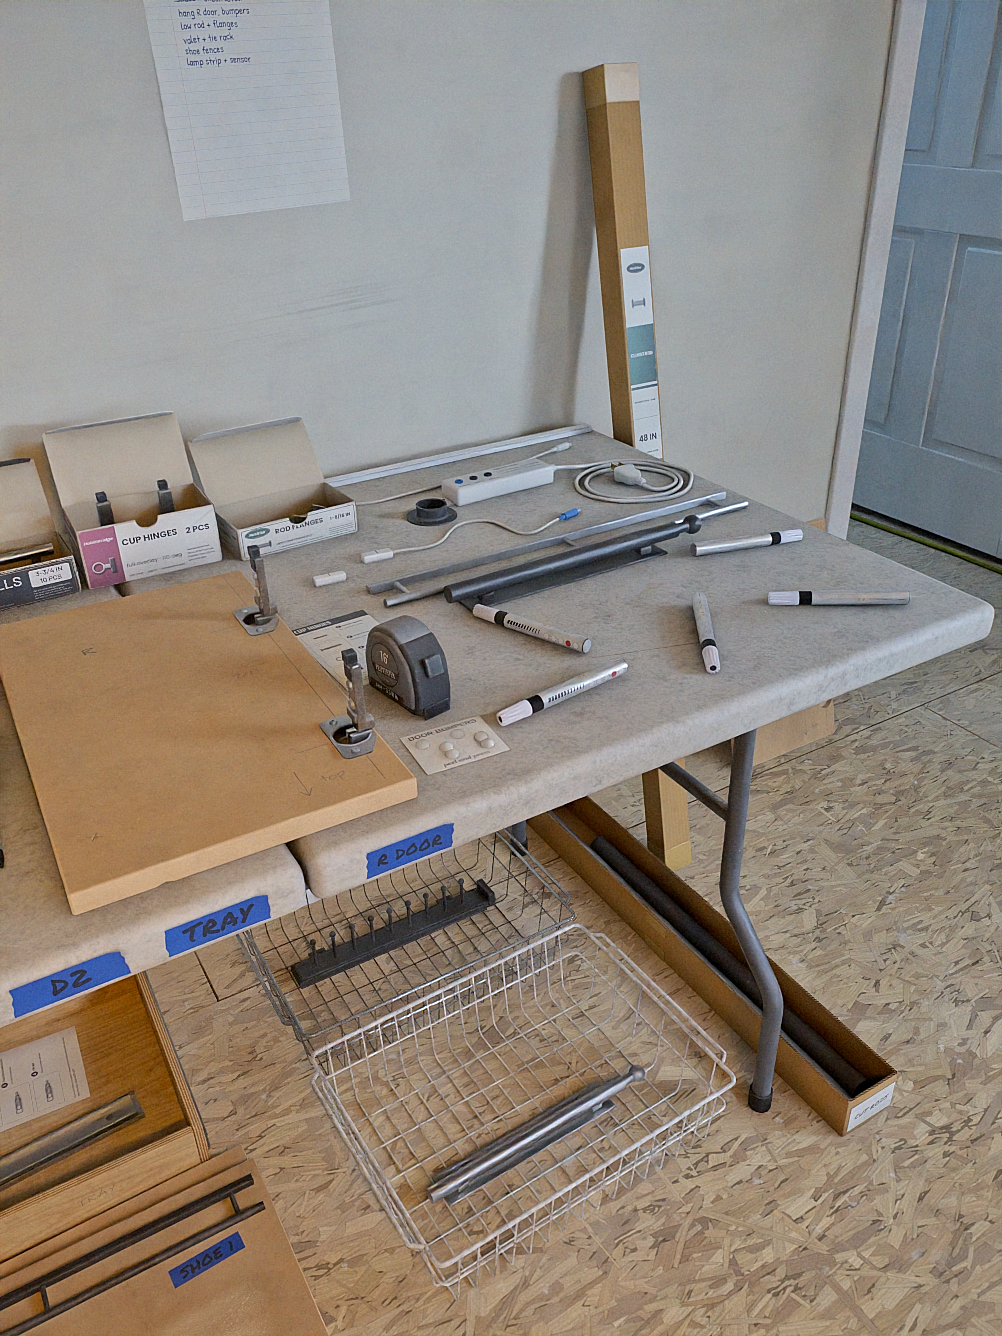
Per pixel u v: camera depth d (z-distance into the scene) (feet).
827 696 3.295
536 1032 5.108
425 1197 4.385
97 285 4.090
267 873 2.495
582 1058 4.970
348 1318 3.973
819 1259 4.122
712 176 5.316
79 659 3.279
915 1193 4.348
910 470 9.947
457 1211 4.329
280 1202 4.382
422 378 4.965
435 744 2.934
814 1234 4.209
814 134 5.529
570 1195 4.058
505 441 5.115
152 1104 4.762
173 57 3.896
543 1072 4.907
